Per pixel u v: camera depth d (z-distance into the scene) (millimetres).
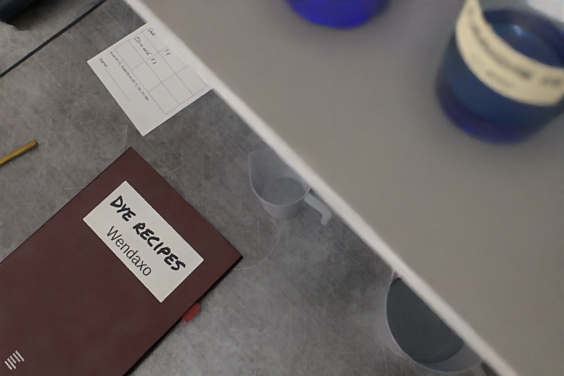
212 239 633
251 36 277
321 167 253
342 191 249
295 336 610
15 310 608
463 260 238
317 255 641
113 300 611
